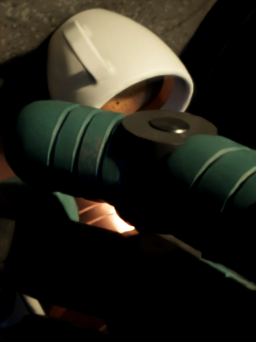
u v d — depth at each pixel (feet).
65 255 0.739
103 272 0.726
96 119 0.697
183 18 1.453
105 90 1.164
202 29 1.494
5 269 0.748
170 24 1.447
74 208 0.843
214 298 0.665
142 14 1.378
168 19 1.431
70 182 0.698
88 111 0.708
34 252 0.747
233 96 1.540
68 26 1.162
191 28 1.494
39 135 0.698
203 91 1.559
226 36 1.450
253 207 0.585
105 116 0.699
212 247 0.618
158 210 0.654
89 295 0.734
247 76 1.482
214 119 1.699
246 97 1.501
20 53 1.292
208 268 0.705
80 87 1.185
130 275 0.709
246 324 0.636
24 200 0.797
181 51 1.543
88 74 1.181
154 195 0.652
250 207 0.587
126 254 0.720
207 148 0.640
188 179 0.628
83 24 1.239
